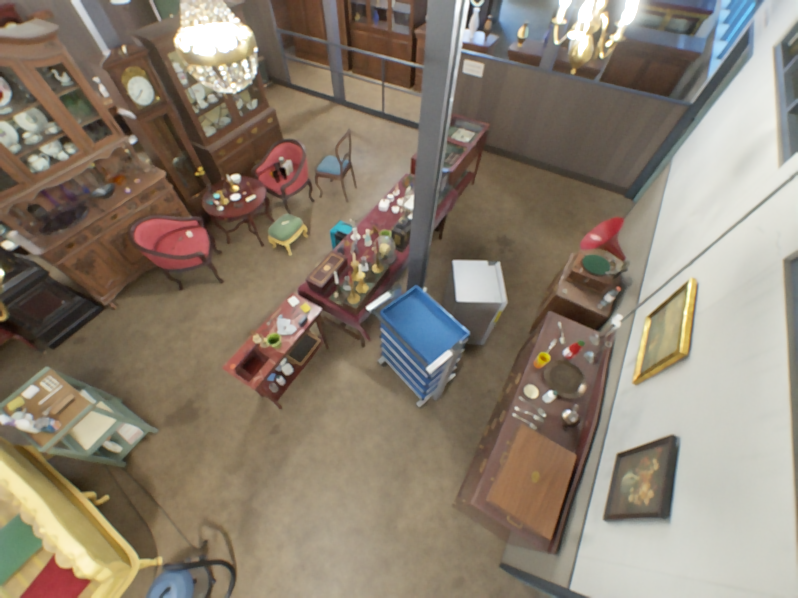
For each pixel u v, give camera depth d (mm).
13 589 2174
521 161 5408
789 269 1316
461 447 3065
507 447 2204
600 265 3016
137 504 2824
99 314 3860
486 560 2613
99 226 3360
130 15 5020
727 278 1626
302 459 3013
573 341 2629
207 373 3463
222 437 3117
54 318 3516
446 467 2974
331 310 3094
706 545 1059
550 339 2640
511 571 2333
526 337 3684
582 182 5149
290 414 3232
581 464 2037
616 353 2445
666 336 1840
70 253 3254
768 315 1273
